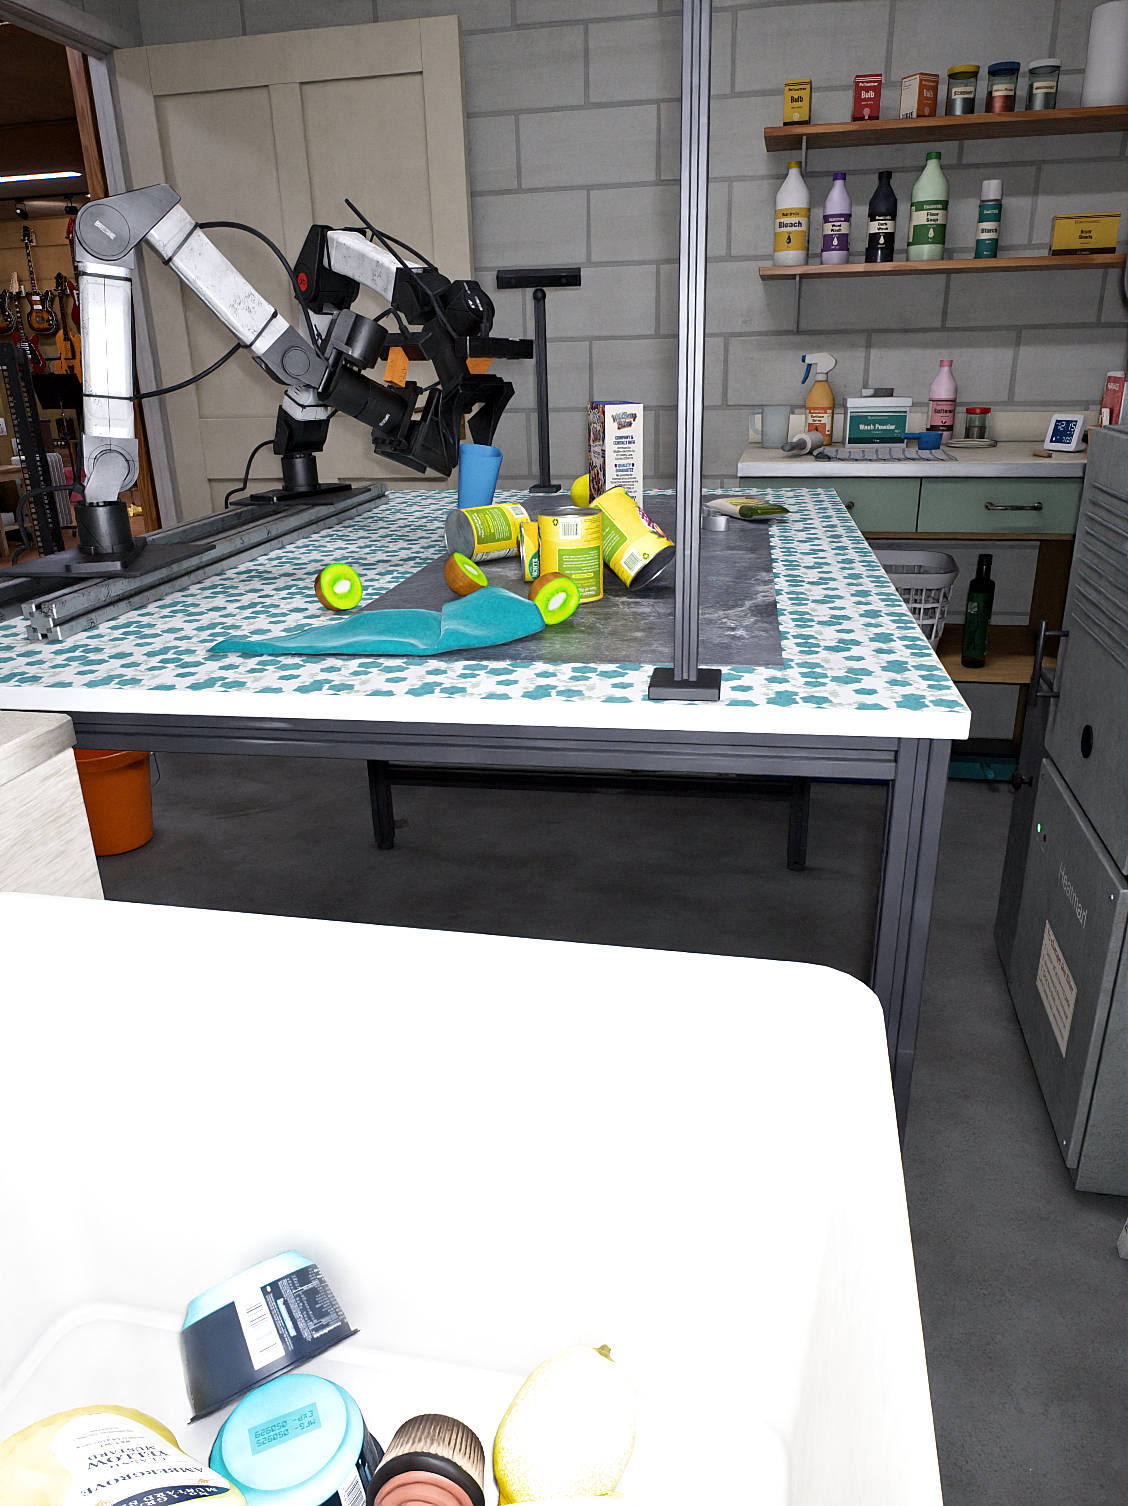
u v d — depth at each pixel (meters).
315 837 2.709
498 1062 0.583
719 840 2.633
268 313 1.299
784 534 1.648
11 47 4.945
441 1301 0.647
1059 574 2.783
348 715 0.917
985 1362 1.259
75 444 10.928
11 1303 0.661
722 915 2.282
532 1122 0.591
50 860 0.759
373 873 2.511
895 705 0.848
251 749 0.957
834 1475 0.427
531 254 3.029
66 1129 0.669
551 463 3.237
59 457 7.513
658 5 2.743
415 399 1.425
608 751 0.903
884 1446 0.330
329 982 0.590
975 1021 1.900
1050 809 1.673
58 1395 0.653
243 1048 0.618
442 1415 0.579
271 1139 0.635
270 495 1.835
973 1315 1.321
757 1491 0.587
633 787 2.466
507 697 0.893
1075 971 1.488
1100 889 1.395
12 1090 0.655
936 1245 1.427
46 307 10.610
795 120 2.641
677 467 0.823
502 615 1.067
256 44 2.816
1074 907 1.511
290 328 1.312
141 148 2.977
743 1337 0.607
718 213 2.891
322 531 1.799
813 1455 0.500
